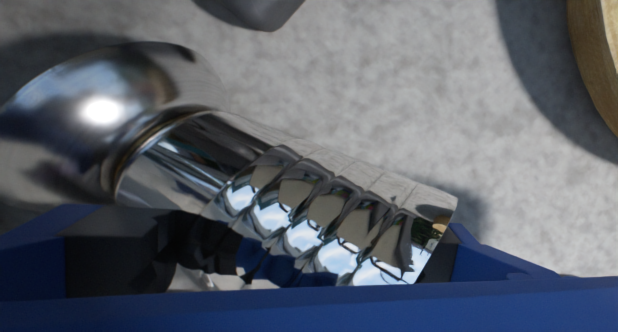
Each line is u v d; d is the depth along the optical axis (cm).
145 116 7.3
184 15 10.2
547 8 11.8
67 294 5.6
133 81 7.1
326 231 7.2
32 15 9.7
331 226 7.2
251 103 11.0
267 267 6.9
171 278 7.3
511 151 12.7
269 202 7.2
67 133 6.6
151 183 7.1
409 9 11.1
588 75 11.3
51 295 5.4
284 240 7.0
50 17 9.7
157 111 7.5
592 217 13.9
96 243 5.5
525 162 12.9
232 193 7.1
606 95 10.9
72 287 5.6
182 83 7.9
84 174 7.0
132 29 10.1
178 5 10.1
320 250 7.0
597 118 13.0
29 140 6.4
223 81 10.7
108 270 5.7
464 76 11.9
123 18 10.0
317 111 11.4
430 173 12.4
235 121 8.3
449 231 9.2
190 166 7.2
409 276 7.1
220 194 7.1
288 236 7.0
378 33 11.1
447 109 12.0
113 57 6.9
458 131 12.3
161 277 6.9
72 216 5.9
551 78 12.4
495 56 11.9
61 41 9.9
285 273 6.9
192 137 7.5
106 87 6.8
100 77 6.7
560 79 12.4
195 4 10.2
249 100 11.0
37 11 9.7
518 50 12.0
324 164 8.2
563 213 13.6
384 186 8.4
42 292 5.2
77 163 6.9
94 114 6.7
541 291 5.1
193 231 7.0
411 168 12.3
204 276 7.2
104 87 6.8
